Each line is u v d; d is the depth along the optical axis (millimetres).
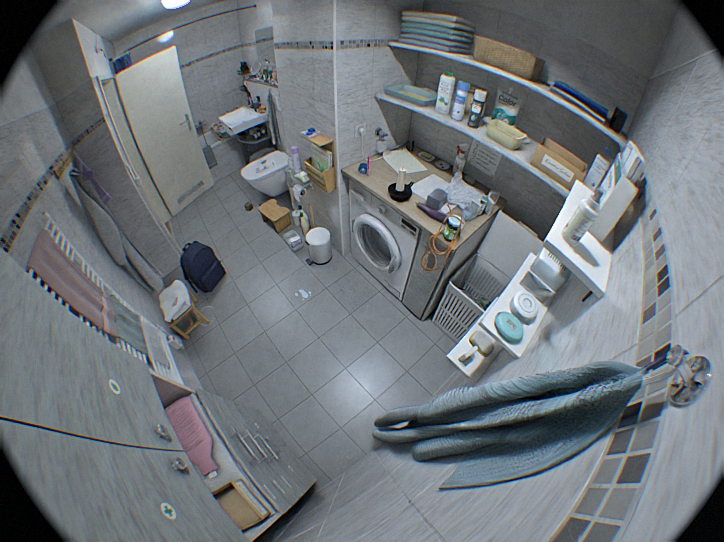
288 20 963
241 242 2359
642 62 328
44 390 106
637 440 69
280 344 1801
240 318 1899
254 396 1552
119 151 1087
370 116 1420
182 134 2112
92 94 614
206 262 1884
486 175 1493
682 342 76
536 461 164
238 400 1518
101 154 954
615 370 123
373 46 1041
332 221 2053
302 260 2256
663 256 156
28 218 284
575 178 774
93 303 595
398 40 1032
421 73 1349
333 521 426
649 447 54
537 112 977
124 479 162
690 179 113
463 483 241
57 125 459
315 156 1591
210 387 1541
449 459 379
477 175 1548
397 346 1836
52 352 162
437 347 1834
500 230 1441
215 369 1630
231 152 2870
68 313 256
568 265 348
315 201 2095
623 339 177
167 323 1623
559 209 1196
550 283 591
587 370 158
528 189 1304
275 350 1771
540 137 1054
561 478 114
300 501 1127
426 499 279
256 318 1910
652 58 272
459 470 291
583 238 374
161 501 200
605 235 353
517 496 140
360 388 1646
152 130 1737
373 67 1155
